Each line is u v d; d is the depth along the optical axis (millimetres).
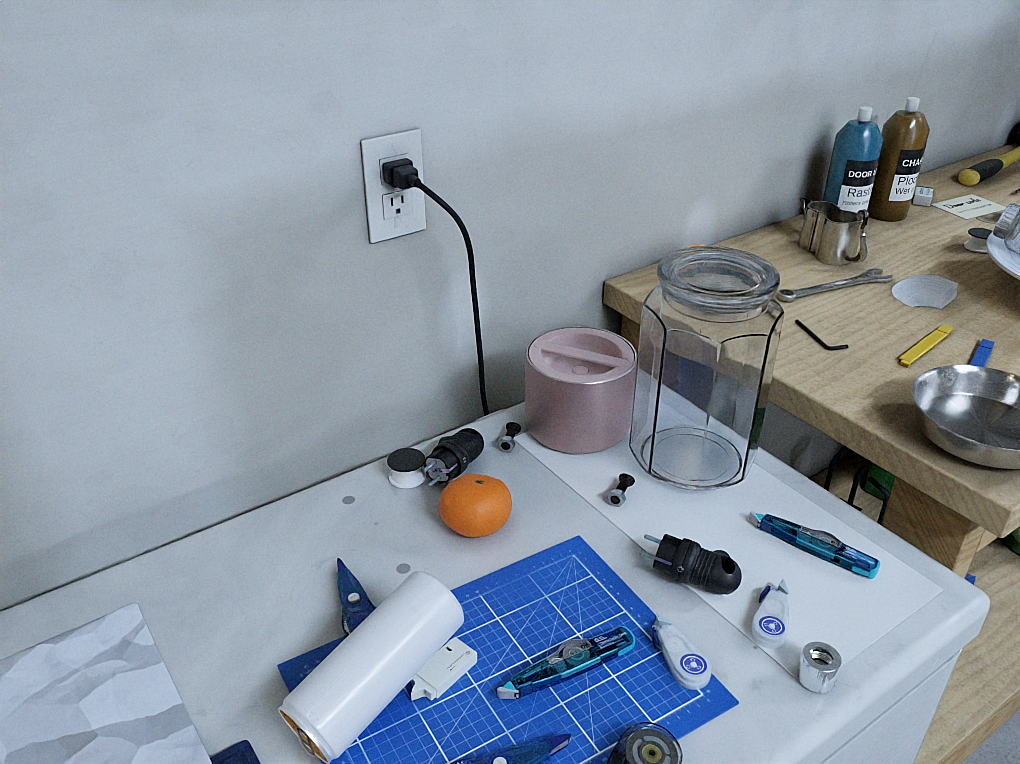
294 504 886
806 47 1229
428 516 871
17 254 755
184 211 823
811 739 666
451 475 893
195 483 966
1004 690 1398
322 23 819
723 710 680
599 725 669
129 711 680
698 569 769
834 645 735
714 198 1261
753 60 1179
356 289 974
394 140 912
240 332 914
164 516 962
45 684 701
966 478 842
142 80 751
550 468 933
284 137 847
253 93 811
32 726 669
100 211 779
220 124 806
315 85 842
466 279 1060
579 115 1047
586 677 706
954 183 1512
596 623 753
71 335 814
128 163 775
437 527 857
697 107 1157
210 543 838
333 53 838
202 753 646
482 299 1089
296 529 855
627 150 1119
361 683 630
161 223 815
